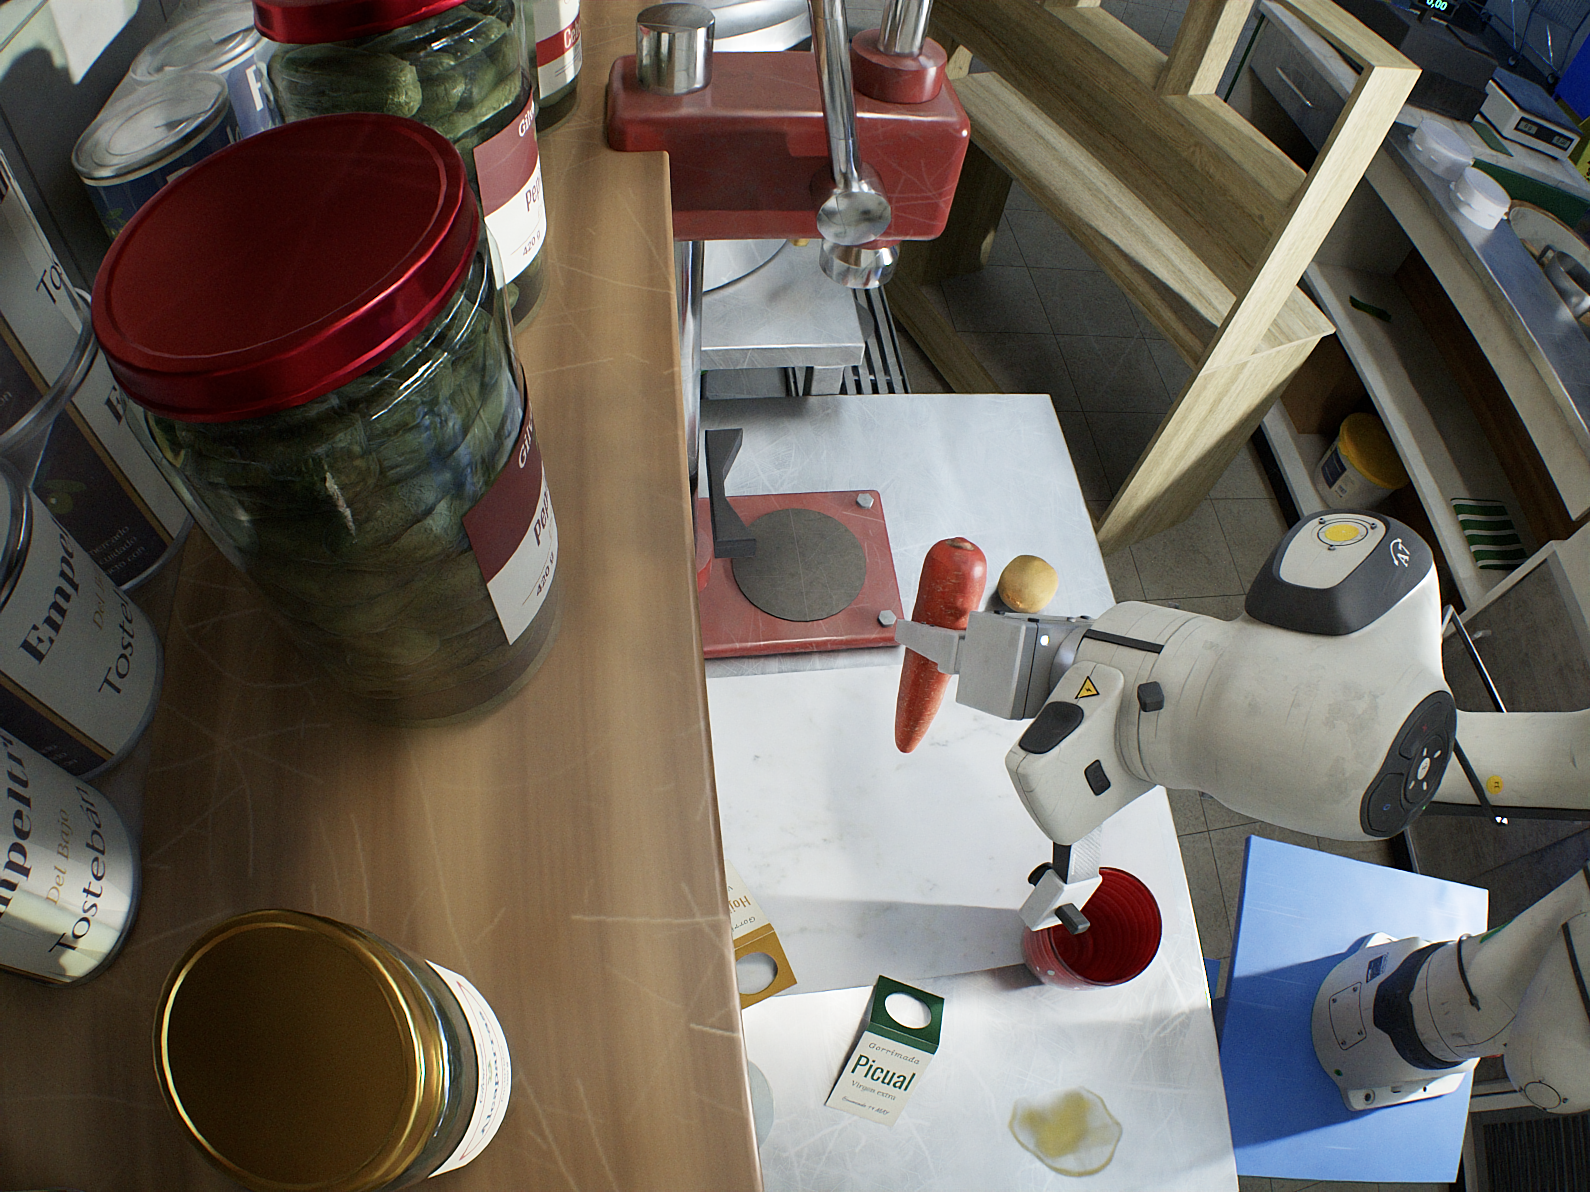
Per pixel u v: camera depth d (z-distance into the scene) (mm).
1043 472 899
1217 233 1199
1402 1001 667
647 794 257
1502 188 1549
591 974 234
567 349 324
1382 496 1840
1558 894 555
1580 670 1156
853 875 709
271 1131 135
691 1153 215
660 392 319
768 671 780
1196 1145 631
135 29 294
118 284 135
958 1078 648
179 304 133
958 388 2038
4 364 172
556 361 321
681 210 416
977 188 2021
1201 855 1677
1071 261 2377
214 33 289
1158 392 2188
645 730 265
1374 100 888
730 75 387
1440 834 1502
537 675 269
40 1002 204
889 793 741
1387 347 1701
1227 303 1449
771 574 798
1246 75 1795
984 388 1945
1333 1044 749
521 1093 218
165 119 259
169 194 146
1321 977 803
